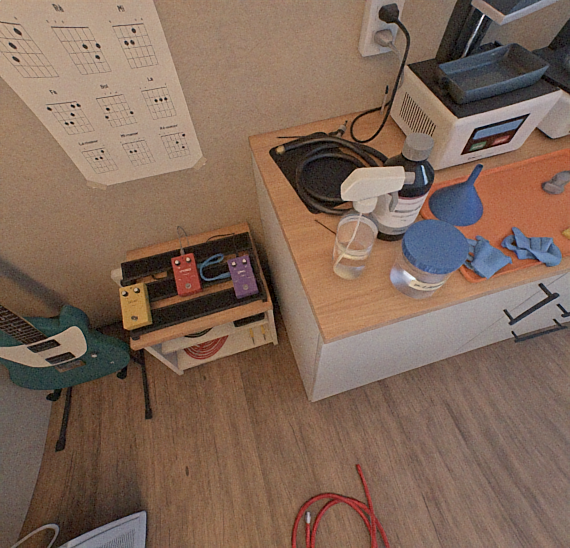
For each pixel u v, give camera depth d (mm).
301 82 811
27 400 1200
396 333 732
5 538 1093
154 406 1283
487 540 1071
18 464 1132
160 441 1219
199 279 959
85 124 743
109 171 853
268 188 782
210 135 854
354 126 894
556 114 799
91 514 1126
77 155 795
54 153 779
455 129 684
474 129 697
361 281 640
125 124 767
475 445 1187
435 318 722
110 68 671
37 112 703
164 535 1086
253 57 731
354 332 597
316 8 693
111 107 729
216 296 971
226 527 1087
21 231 932
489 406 1252
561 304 1000
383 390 1289
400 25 671
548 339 1381
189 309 954
